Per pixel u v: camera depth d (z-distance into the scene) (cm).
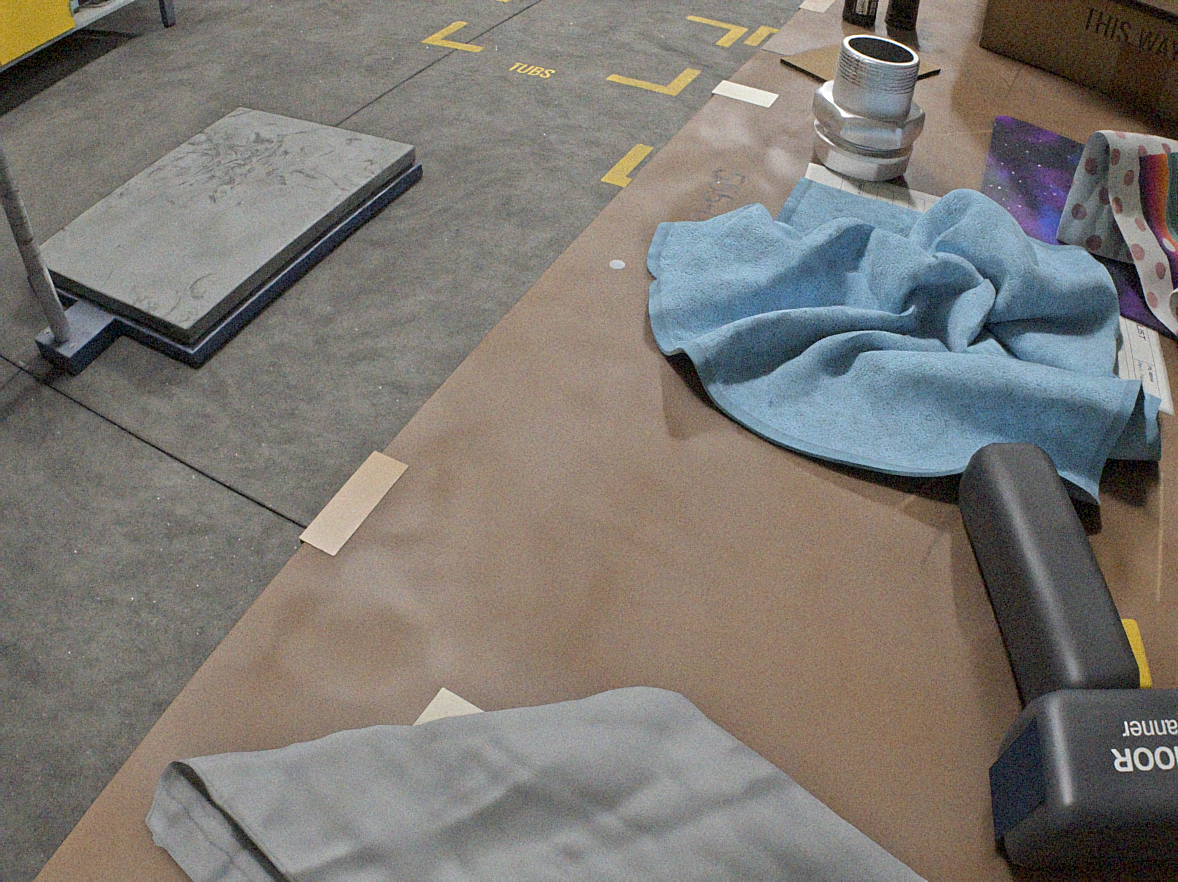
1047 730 22.2
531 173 212.3
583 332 39.2
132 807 23.5
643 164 217.1
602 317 40.0
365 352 165.9
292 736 25.8
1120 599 29.9
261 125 211.8
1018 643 26.7
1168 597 29.9
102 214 184.0
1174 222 44.8
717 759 23.5
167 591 127.4
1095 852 21.0
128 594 126.4
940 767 25.6
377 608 29.2
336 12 294.3
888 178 49.8
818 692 27.5
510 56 263.0
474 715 25.0
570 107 238.2
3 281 181.8
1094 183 43.5
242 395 157.2
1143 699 22.5
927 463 34.0
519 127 229.0
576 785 23.1
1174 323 41.4
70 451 146.0
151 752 24.9
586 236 44.3
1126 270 45.0
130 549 132.3
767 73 59.8
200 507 139.0
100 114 242.0
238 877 22.2
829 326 37.3
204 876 22.1
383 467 33.5
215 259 171.0
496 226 195.8
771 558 31.2
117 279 166.5
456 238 192.3
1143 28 59.6
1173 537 32.0
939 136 54.9
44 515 135.7
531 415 35.6
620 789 22.9
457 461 33.8
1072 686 23.7
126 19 305.8
